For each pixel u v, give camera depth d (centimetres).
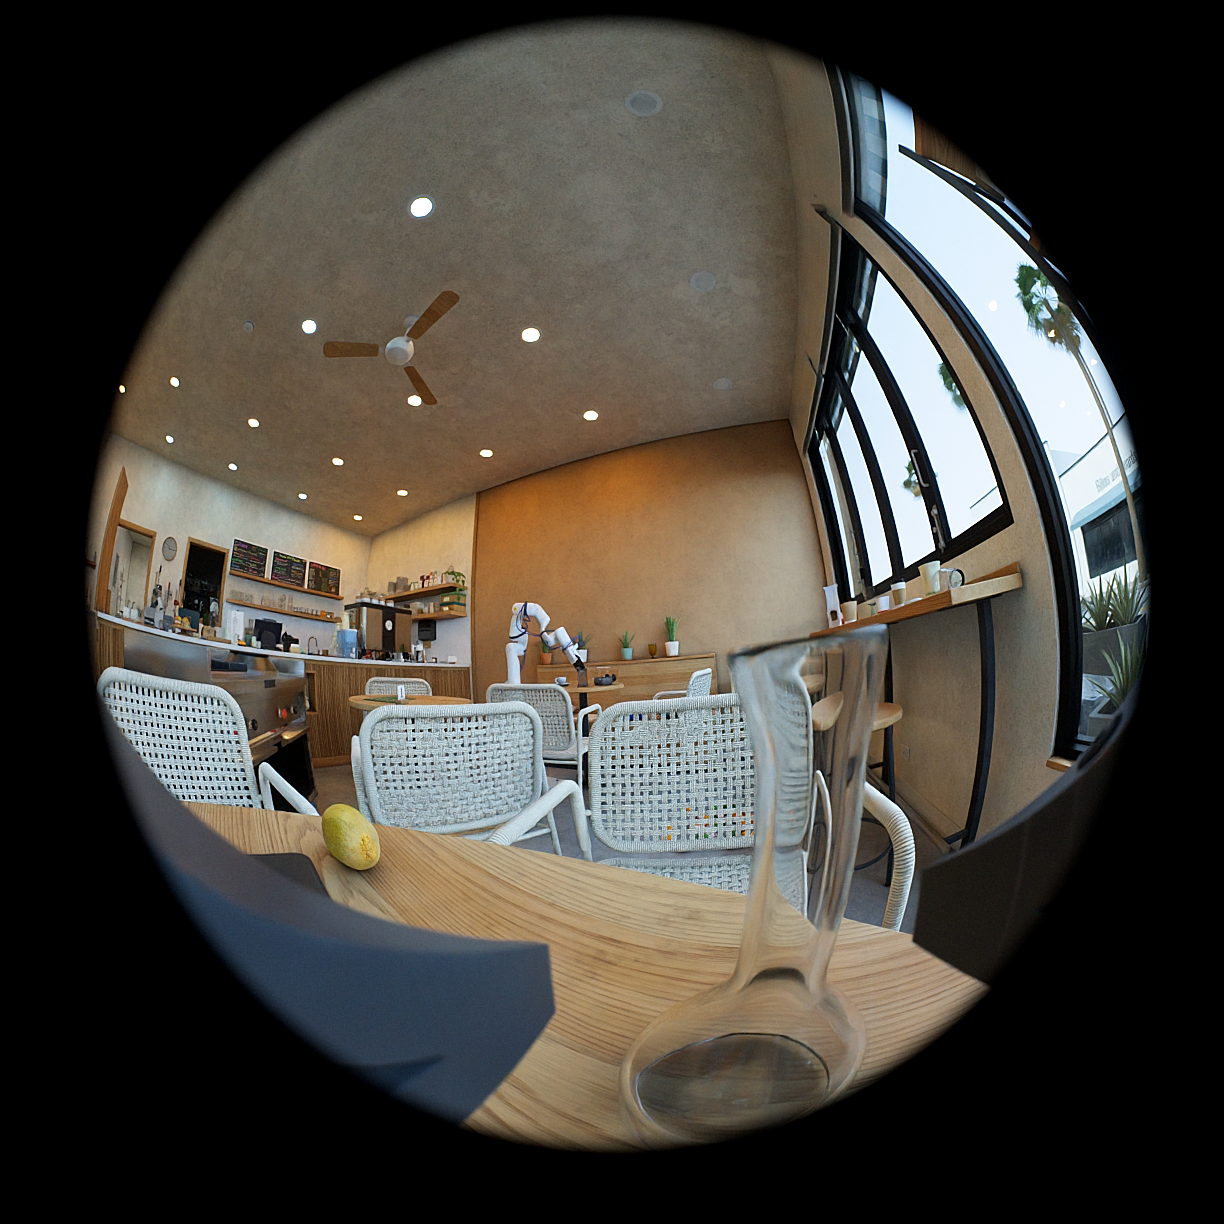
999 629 57.2
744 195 104.0
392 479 377.8
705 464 347.2
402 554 493.1
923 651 112.9
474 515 444.8
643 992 8.2
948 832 64.4
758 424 333.6
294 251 69.3
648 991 8.3
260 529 313.8
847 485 213.1
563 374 263.7
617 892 17.4
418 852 19.6
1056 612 30.1
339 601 463.8
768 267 154.3
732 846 59.7
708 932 12.2
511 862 20.8
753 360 246.9
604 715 75.9
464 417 298.0
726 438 343.6
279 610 333.1
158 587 122.3
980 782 46.4
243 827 10.5
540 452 378.3
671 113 56.2
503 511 427.1
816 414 223.6
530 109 49.5
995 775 47.0
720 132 64.2
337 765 206.7
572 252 151.2
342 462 312.3
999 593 49.2
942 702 92.3
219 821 8.6
